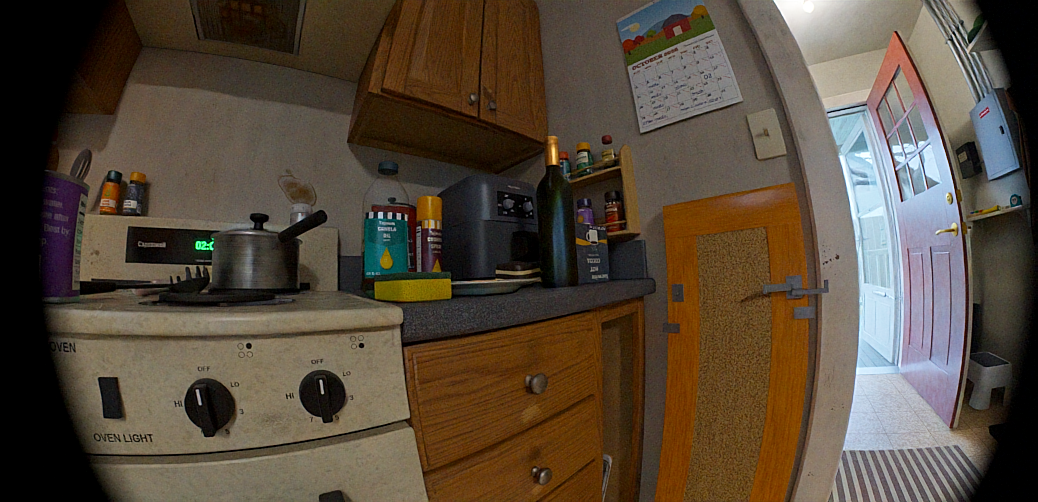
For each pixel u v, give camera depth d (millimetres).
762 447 399
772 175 485
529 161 1036
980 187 494
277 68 573
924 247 774
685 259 592
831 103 1376
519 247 742
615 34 766
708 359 524
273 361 157
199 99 409
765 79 475
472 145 942
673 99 638
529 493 349
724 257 529
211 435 97
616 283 555
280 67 579
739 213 512
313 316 177
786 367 405
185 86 370
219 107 457
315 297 363
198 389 99
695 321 557
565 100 917
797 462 379
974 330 508
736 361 480
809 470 345
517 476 340
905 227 979
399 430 213
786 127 455
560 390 422
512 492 329
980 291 529
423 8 629
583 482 439
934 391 552
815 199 409
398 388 227
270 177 582
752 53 487
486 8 791
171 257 340
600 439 519
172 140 364
